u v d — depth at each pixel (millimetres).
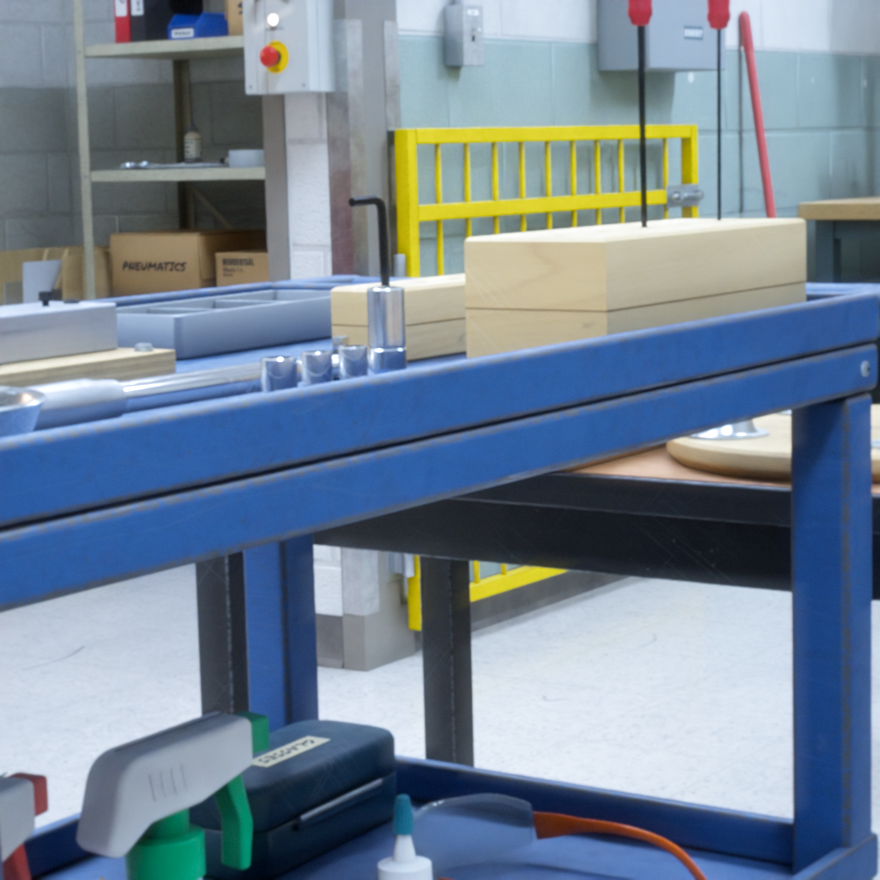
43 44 7017
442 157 4385
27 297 6744
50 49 7043
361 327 1306
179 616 4774
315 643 1631
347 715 3903
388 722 3848
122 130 6997
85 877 1446
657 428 1134
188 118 6830
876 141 6120
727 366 1195
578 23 4785
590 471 1675
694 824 1466
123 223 7042
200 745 951
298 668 1616
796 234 1340
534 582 4748
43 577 773
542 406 1041
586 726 3788
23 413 837
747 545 1637
